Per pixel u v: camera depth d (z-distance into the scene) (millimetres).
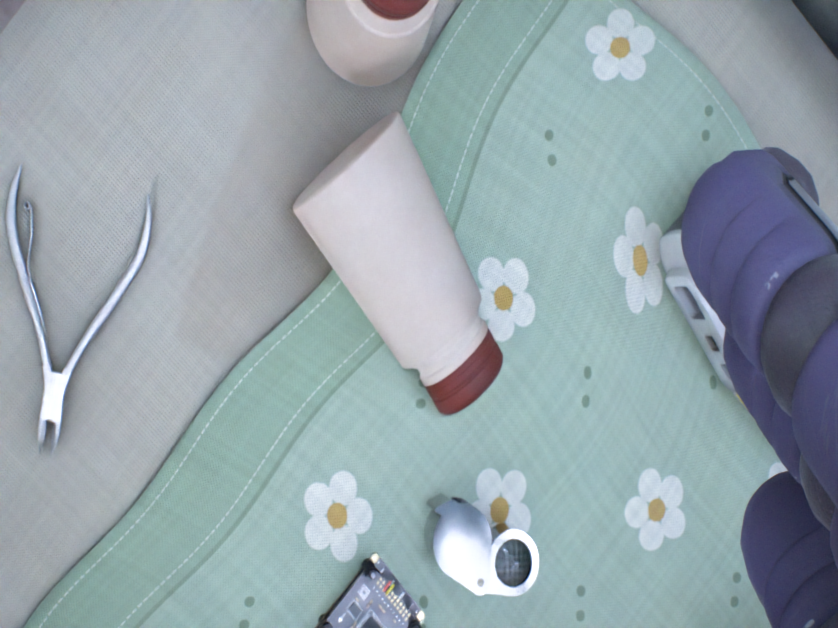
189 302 637
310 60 644
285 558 645
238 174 639
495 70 657
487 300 659
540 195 662
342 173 586
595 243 667
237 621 641
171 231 635
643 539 674
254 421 641
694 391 677
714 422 679
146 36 631
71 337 628
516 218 660
